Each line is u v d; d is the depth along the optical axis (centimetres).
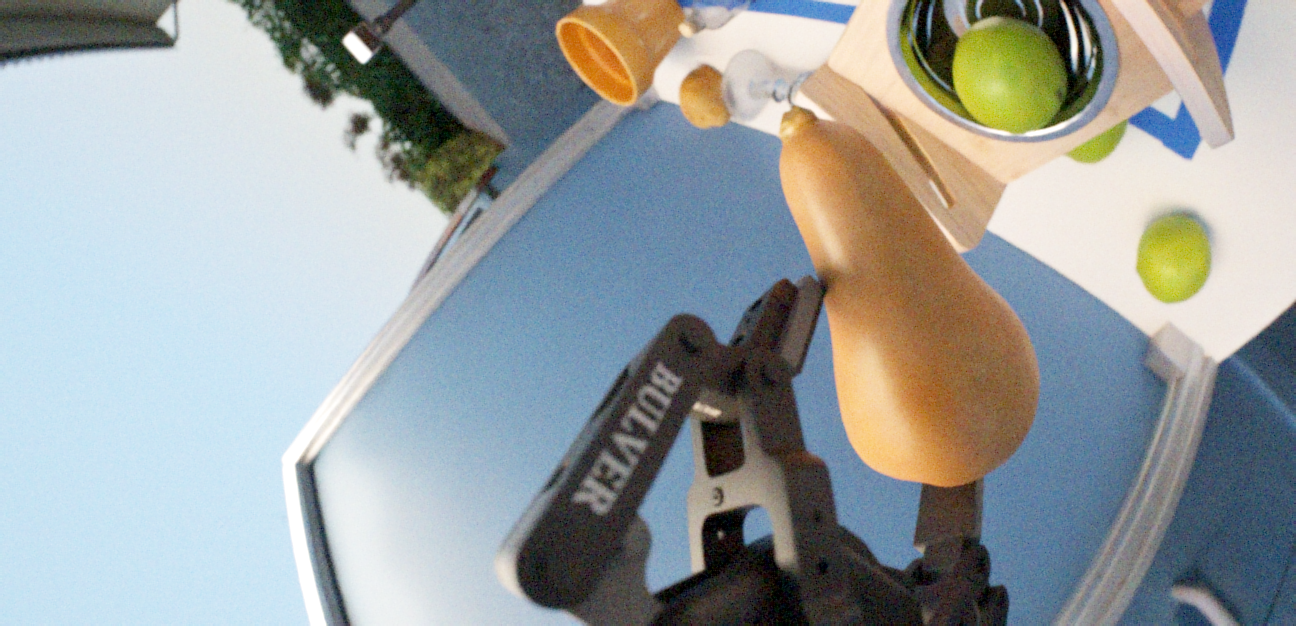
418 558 46.9
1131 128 14.5
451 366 61.4
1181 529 14.4
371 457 60.3
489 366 57.7
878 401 9.8
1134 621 13.5
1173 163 12.3
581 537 5.4
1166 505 12.8
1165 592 12.4
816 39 35.6
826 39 34.6
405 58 823.4
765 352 8.7
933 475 8.9
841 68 23.3
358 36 40.5
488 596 40.5
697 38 49.6
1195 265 11.4
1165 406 17.2
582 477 5.9
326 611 45.2
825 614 5.2
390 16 41.9
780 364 8.7
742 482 7.6
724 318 45.4
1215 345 13.0
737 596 5.8
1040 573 19.5
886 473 10.6
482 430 52.7
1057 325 27.6
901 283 9.1
